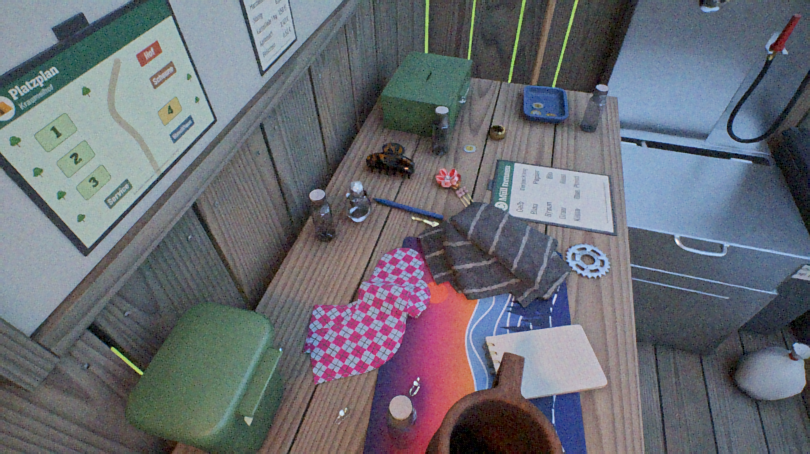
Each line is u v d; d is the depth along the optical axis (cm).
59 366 39.6
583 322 63.7
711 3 110.1
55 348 35.8
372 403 56.1
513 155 89.4
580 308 65.3
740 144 141.3
